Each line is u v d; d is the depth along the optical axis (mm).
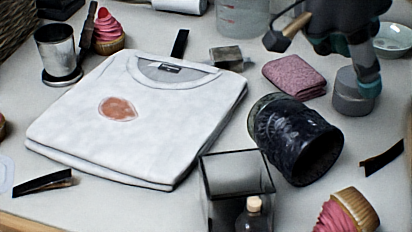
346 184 761
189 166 780
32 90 951
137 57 966
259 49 1030
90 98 879
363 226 644
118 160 766
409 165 207
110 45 1007
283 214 723
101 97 880
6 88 957
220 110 847
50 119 839
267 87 938
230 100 866
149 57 961
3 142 849
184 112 842
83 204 747
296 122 720
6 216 733
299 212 725
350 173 777
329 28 612
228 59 954
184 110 846
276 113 740
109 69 942
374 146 818
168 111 844
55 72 946
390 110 882
